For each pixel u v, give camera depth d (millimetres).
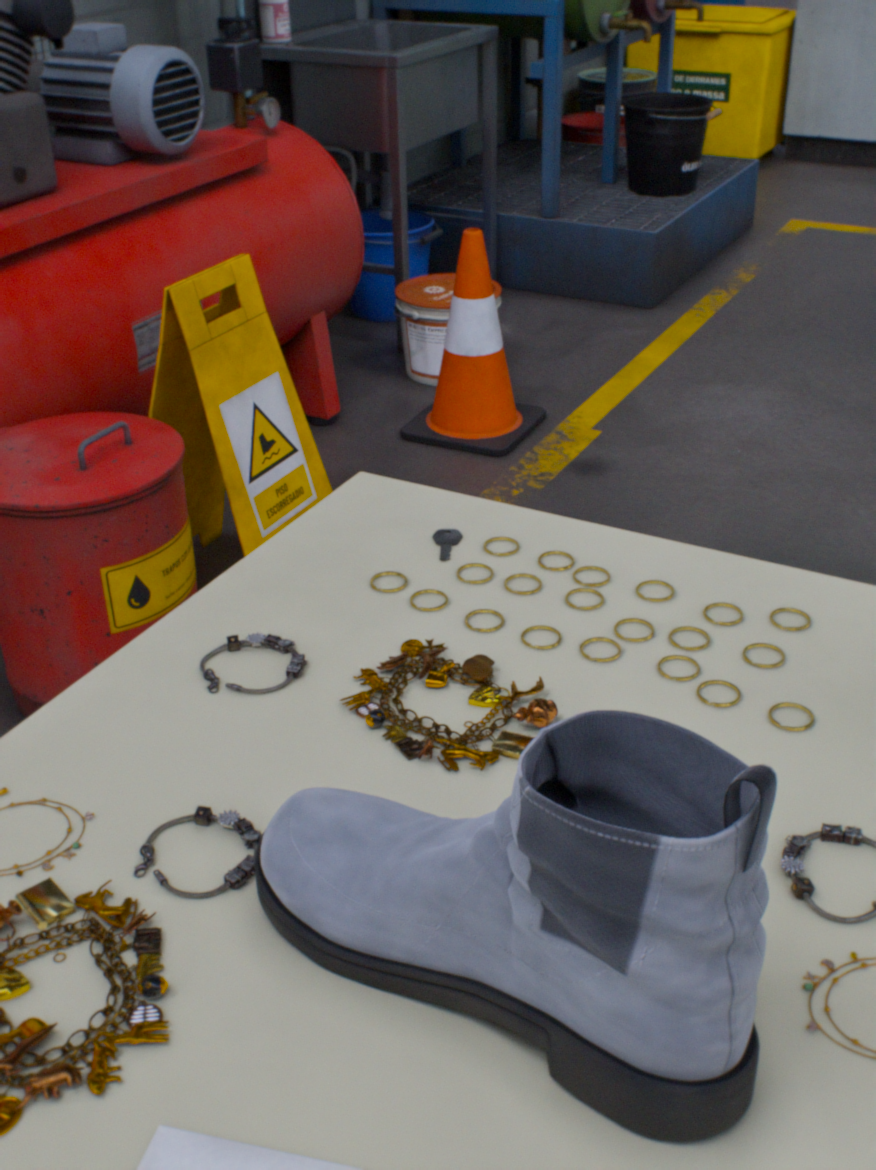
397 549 1024
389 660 873
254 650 903
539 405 3170
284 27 3313
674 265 3854
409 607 948
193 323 2100
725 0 6076
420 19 3837
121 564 1925
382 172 3564
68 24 2236
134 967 653
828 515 2651
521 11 3563
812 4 5006
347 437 3028
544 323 3678
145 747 811
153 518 1937
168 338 2129
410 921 618
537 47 4799
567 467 2867
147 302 2412
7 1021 623
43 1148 567
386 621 932
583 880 511
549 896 533
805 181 5018
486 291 2870
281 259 2740
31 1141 570
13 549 1898
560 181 4188
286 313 2821
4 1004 636
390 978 631
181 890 702
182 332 2157
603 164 4125
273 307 2757
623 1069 552
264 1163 557
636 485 2785
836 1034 612
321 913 643
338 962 642
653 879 496
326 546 1030
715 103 5138
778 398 3180
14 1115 579
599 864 505
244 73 2811
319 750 805
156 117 2445
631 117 3925
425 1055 606
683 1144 563
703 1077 547
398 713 837
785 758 790
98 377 2327
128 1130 574
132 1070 601
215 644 911
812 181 5016
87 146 2513
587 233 3750
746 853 500
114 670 885
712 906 505
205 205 2594
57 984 647
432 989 621
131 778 785
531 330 3630
